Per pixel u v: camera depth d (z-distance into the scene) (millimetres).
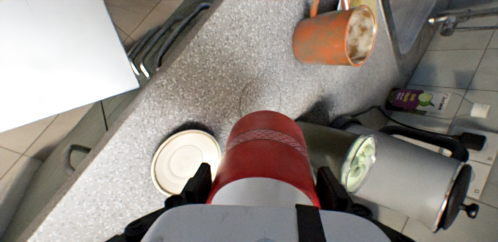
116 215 248
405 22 691
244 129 182
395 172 359
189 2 782
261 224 84
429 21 676
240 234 80
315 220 85
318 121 445
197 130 268
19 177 699
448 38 694
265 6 305
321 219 87
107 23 252
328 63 325
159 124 254
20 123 228
